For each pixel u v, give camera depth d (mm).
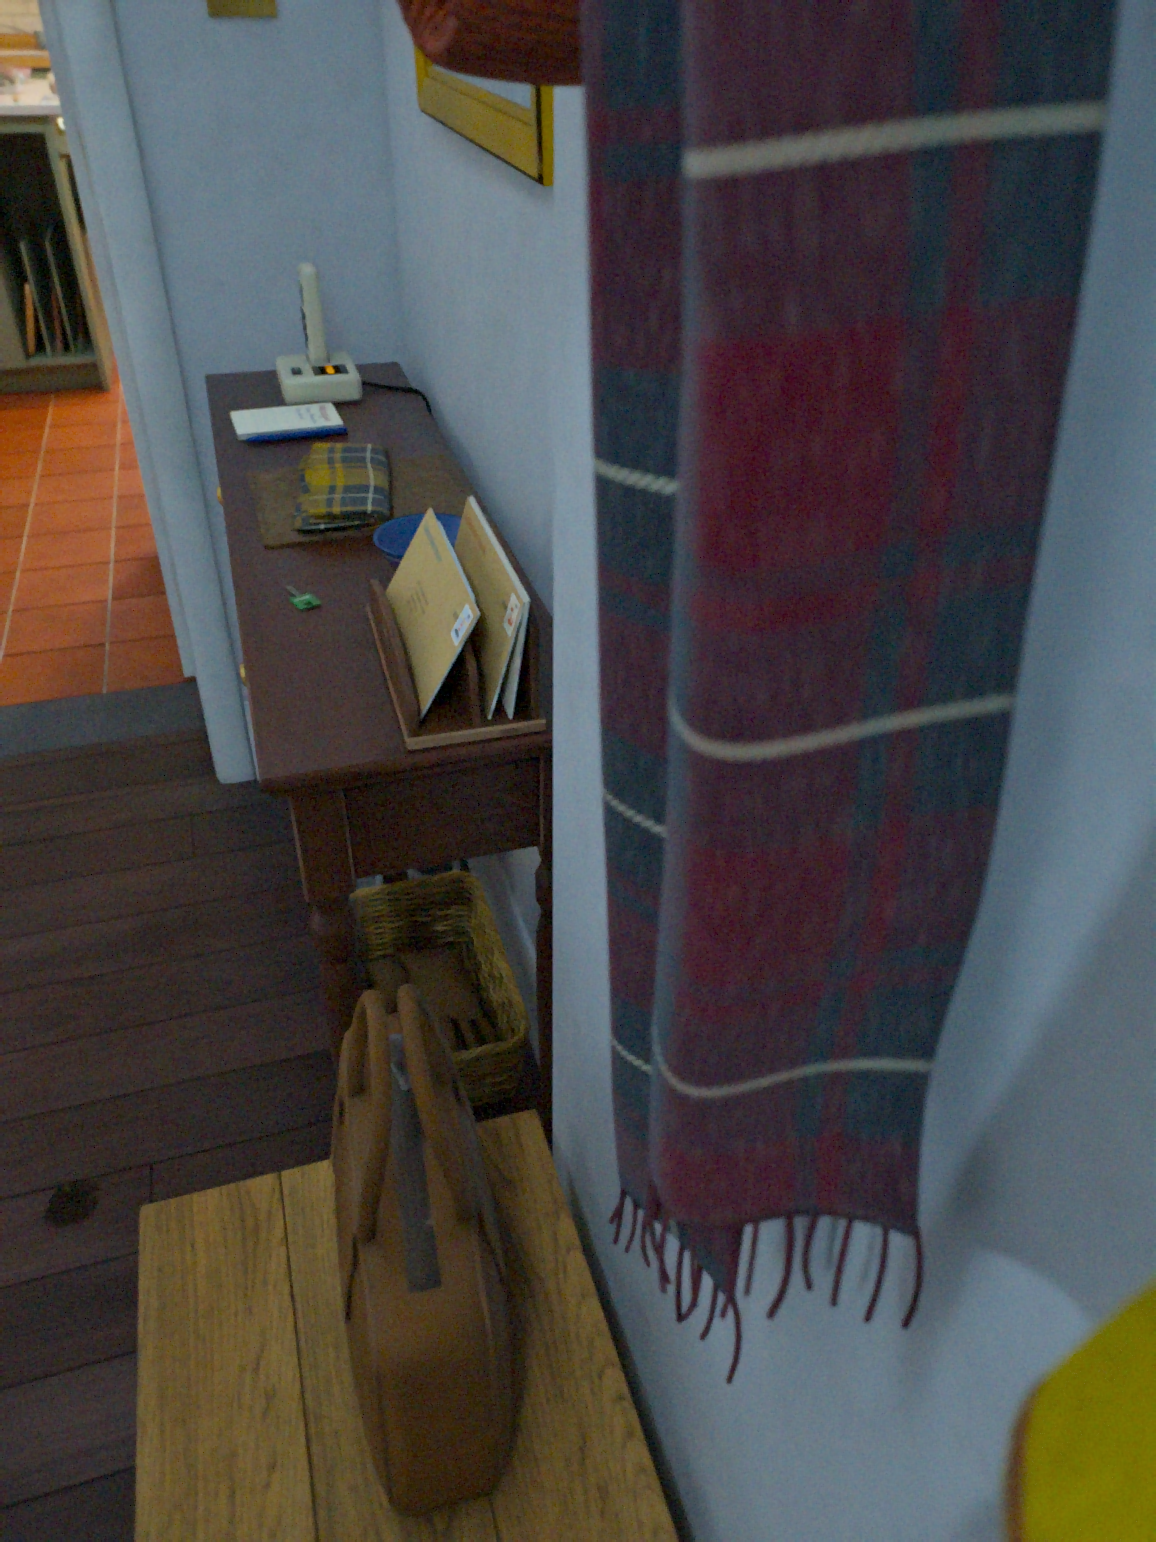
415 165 1563
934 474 256
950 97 216
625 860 434
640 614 362
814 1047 358
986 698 291
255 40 1603
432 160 1452
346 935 1044
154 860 2042
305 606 1133
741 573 255
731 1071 355
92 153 1609
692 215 224
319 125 1682
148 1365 874
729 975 327
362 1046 806
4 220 4134
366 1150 795
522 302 1147
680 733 293
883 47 208
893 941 335
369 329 1859
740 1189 389
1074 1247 342
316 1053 1690
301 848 972
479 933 1535
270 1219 974
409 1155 789
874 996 347
